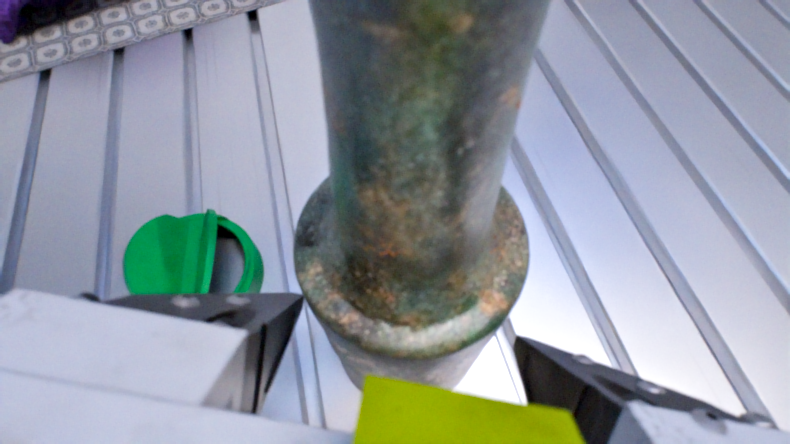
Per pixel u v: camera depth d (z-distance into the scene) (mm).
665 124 305
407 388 58
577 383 103
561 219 267
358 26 54
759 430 84
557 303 241
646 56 337
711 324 236
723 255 255
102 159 291
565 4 369
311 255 128
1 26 331
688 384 220
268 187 279
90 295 89
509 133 78
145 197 275
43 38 348
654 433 77
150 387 64
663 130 308
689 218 267
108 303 87
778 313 238
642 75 327
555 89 334
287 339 132
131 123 305
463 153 72
